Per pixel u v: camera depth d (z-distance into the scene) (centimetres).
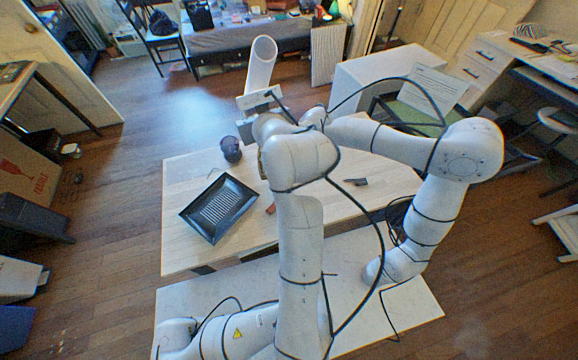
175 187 98.2
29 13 150.2
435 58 153.4
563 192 173.2
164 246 82.6
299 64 299.5
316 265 29.1
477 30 218.6
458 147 32.2
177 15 348.8
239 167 103.9
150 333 126.8
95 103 211.6
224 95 262.0
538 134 207.1
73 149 199.3
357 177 98.7
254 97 38.9
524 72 163.4
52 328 129.5
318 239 28.6
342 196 93.1
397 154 39.3
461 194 42.5
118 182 190.8
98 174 196.6
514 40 166.9
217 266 147.5
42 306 136.4
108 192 185.0
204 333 43.9
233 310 81.9
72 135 227.9
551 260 144.0
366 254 92.5
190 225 81.8
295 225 27.4
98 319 131.5
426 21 285.7
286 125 33.0
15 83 145.6
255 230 85.3
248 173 101.7
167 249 81.9
